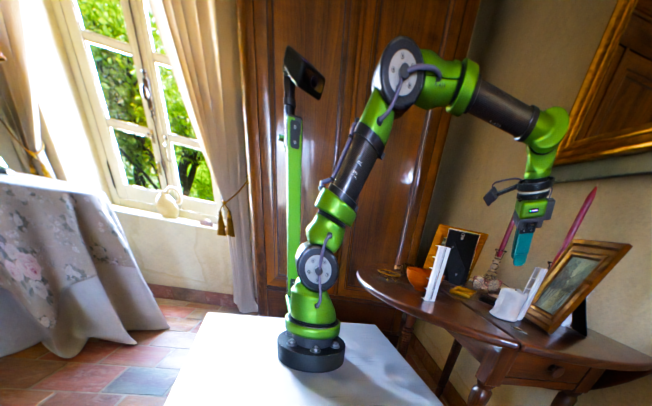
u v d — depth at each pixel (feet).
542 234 3.518
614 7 2.773
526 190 1.803
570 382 2.567
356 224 5.568
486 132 4.824
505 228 4.215
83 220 4.426
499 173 4.420
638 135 2.392
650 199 2.392
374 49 4.194
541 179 1.764
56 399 3.729
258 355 2.102
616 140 2.569
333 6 3.905
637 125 2.416
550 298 2.329
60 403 3.684
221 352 2.035
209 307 7.475
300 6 3.858
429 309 2.147
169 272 7.085
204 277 7.282
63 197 4.050
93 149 6.200
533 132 1.596
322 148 4.793
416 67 1.285
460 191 5.610
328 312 1.915
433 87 1.376
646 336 2.372
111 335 5.020
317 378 1.983
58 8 5.109
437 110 4.706
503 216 4.274
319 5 3.880
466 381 5.057
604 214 2.770
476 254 3.798
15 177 4.241
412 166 5.145
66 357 4.430
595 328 2.802
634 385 2.442
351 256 5.909
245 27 3.869
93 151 6.207
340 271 6.024
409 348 7.722
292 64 2.148
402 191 5.355
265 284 5.938
